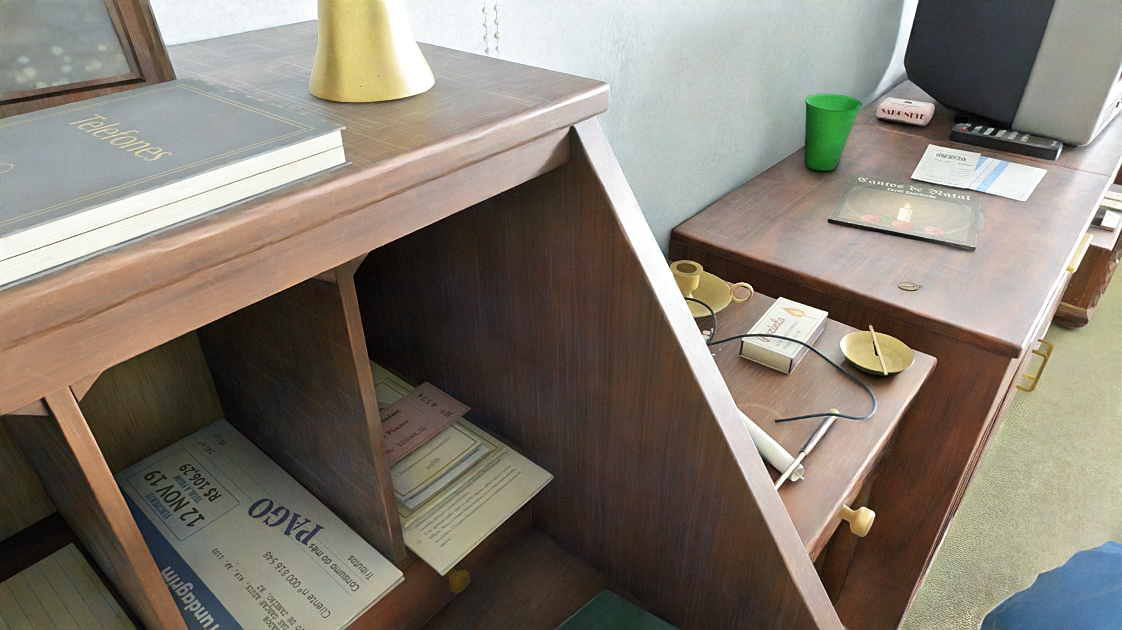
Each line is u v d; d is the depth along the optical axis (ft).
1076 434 5.636
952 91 4.281
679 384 1.229
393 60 1.061
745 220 3.257
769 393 2.328
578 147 1.150
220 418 1.746
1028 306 2.630
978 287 2.746
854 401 2.290
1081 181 3.597
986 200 3.416
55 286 0.635
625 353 1.286
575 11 2.284
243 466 1.585
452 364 1.705
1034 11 3.797
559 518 1.682
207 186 0.733
